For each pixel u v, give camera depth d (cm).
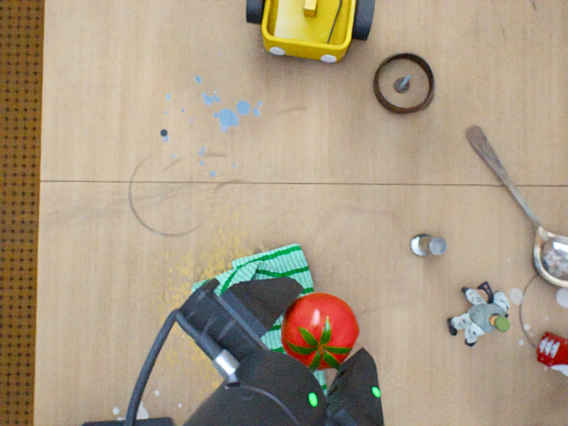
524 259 45.3
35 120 136.4
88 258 45.5
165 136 45.8
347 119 45.9
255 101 46.0
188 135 45.9
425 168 45.6
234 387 21.3
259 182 45.7
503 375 44.9
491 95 45.9
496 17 46.1
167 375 45.1
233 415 19.2
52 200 45.7
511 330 45.0
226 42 46.2
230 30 46.2
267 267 42.7
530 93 45.8
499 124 45.8
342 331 31.5
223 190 45.7
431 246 40.5
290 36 43.2
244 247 45.5
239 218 45.6
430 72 45.4
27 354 134.0
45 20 46.4
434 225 45.4
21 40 137.3
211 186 45.7
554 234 44.5
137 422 44.5
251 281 29.8
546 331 45.0
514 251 45.3
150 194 45.7
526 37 46.0
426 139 45.7
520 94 45.8
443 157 45.7
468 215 45.5
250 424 18.9
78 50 46.2
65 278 45.5
